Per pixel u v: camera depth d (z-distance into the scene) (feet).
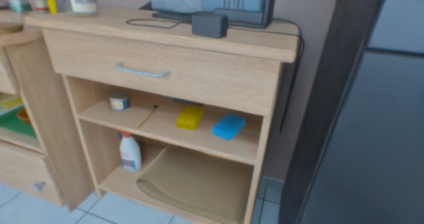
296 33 1.831
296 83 2.571
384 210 1.304
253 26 1.913
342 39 1.446
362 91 1.057
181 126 2.278
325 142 1.306
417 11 0.866
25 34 1.937
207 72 1.638
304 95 2.603
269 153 3.127
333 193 1.366
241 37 1.587
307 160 1.751
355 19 1.228
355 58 1.069
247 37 1.597
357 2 1.267
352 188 1.308
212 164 3.249
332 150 1.241
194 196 2.760
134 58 1.792
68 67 2.077
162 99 2.855
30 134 2.483
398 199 1.245
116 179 3.100
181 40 1.520
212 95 1.712
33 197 3.081
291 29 1.991
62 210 2.934
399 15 0.889
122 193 2.905
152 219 2.887
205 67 1.625
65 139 2.599
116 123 2.337
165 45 1.650
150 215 2.934
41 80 2.204
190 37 1.505
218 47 1.459
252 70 1.522
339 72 1.330
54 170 2.548
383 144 1.136
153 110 2.559
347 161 1.241
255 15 1.869
